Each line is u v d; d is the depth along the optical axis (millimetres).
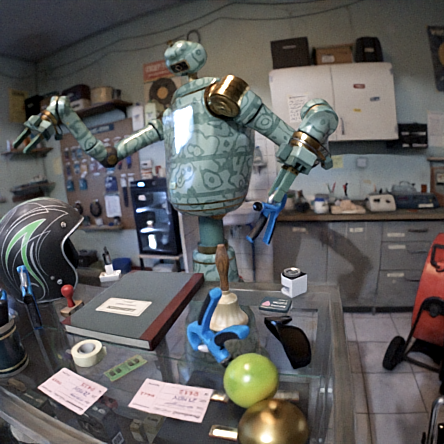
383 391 1202
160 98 2635
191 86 914
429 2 1633
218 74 2405
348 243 1847
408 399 1103
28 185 2886
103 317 535
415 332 1260
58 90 3025
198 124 886
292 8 2047
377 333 1692
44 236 617
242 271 2772
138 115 2534
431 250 1229
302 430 246
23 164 3042
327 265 1930
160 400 346
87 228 3104
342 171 2265
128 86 2716
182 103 953
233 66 2345
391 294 1814
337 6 1921
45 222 627
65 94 2703
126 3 2201
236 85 763
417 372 1262
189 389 365
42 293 638
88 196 3178
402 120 1994
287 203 2081
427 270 1192
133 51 2606
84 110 2627
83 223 3184
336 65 1812
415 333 1266
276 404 256
